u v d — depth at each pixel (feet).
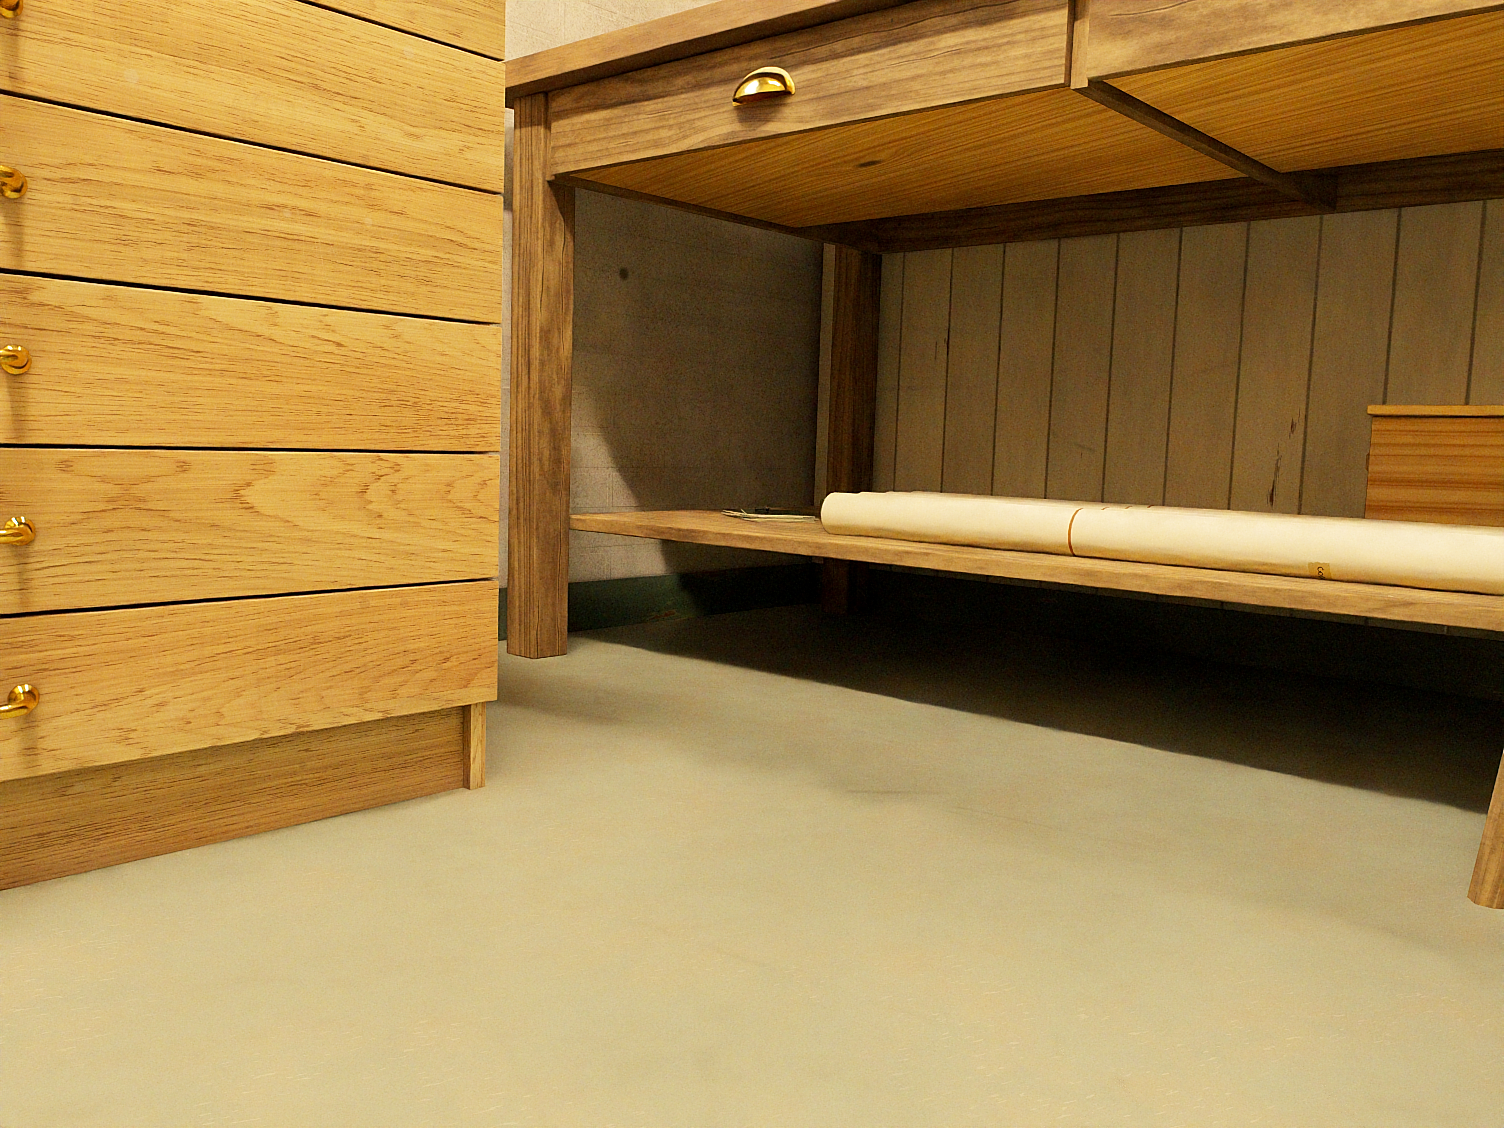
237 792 3.495
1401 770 4.693
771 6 4.971
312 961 2.716
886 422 8.487
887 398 8.471
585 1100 2.186
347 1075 2.244
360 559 3.599
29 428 2.921
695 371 7.928
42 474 2.951
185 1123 2.074
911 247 7.983
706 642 7.110
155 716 3.200
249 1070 2.251
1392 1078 2.356
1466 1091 2.316
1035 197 6.350
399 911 3.012
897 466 8.446
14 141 2.845
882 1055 2.381
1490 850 3.259
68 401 2.979
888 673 6.333
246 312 3.284
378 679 3.679
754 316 8.297
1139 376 7.284
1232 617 6.974
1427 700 6.079
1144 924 3.083
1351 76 4.168
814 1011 2.555
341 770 3.733
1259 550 4.507
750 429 8.368
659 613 7.848
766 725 5.095
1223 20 3.933
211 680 3.302
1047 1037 2.475
